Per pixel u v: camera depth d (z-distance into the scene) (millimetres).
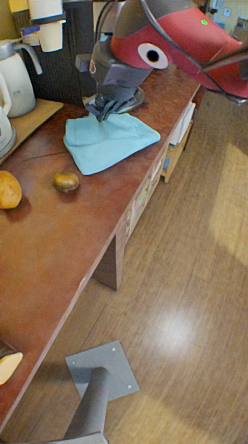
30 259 351
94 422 399
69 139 446
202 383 978
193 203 1613
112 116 532
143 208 1547
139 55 219
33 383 952
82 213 400
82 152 436
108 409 902
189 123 1387
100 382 758
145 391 966
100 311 1209
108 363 1043
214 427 807
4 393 231
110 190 428
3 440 697
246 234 1489
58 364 1031
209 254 1406
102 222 392
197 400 921
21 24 364
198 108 1454
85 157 436
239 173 1809
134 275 1328
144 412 894
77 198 417
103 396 621
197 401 917
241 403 876
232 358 1046
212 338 1122
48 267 346
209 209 1591
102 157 436
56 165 461
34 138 512
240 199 1654
